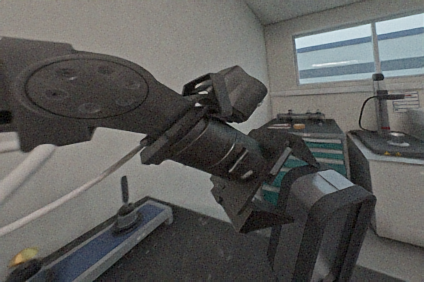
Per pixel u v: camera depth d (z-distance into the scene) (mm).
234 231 329
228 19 1101
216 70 901
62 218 325
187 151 111
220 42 972
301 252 163
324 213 147
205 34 838
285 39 1835
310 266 150
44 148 62
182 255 284
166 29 610
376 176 948
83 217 353
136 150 126
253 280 239
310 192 172
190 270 259
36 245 293
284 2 1478
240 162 130
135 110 85
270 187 1238
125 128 82
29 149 60
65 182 334
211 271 255
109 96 78
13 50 63
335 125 1317
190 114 139
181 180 606
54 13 343
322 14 1667
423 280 777
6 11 288
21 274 198
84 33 386
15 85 60
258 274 247
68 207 334
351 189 176
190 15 744
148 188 490
